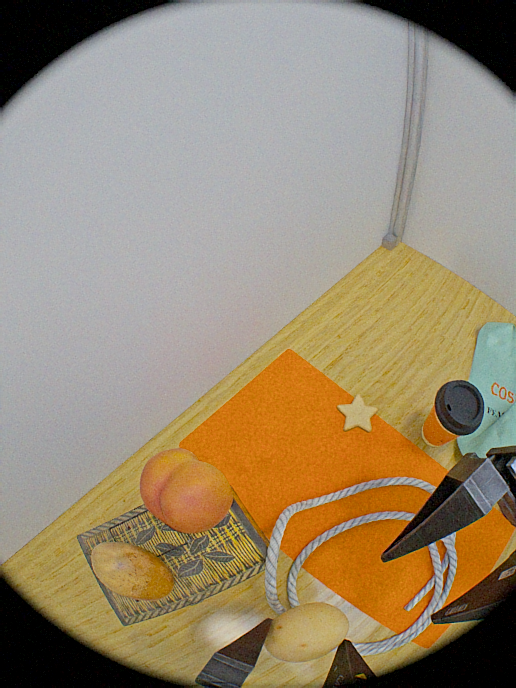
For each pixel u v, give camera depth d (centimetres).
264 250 42.2
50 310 24.0
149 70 16.8
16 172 14.7
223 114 24.8
